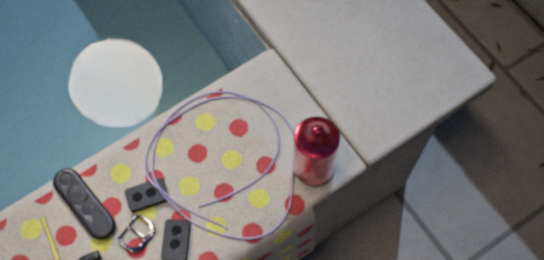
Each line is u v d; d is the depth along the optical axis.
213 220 0.922
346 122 0.980
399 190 1.478
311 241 1.062
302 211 0.927
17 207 0.942
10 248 0.915
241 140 0.969
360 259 1.420
